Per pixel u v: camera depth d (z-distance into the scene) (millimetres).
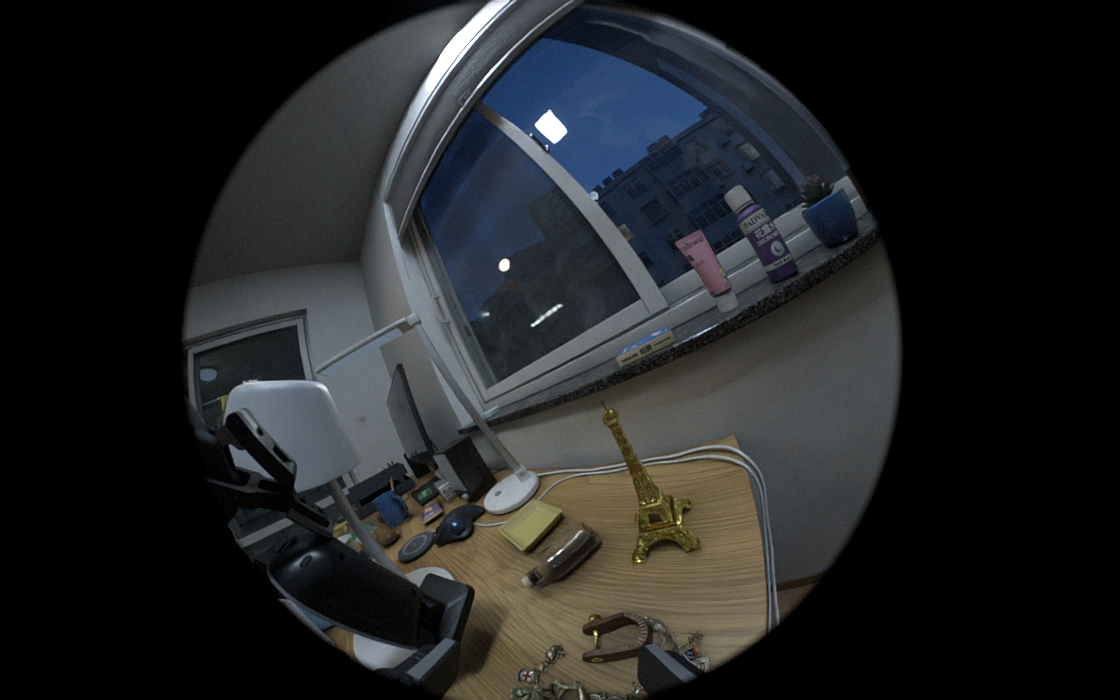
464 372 768
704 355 228
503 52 208
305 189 496
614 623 69
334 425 153
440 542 265
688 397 252
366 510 517
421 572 181
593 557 159
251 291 521
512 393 632
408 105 481
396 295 786
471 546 250
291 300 781
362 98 299
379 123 486
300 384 125
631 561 132
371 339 348
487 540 257
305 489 84
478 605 126
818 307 114
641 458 300
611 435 343
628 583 109
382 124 502
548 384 539
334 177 584
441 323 786
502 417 465
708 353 224
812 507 112
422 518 404
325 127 301
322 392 155
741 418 207
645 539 134
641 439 311
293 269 810
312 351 847
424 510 401
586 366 461
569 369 490
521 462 526
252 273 523
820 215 77
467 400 405
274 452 56
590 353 448
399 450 1063
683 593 73
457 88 333
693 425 254
